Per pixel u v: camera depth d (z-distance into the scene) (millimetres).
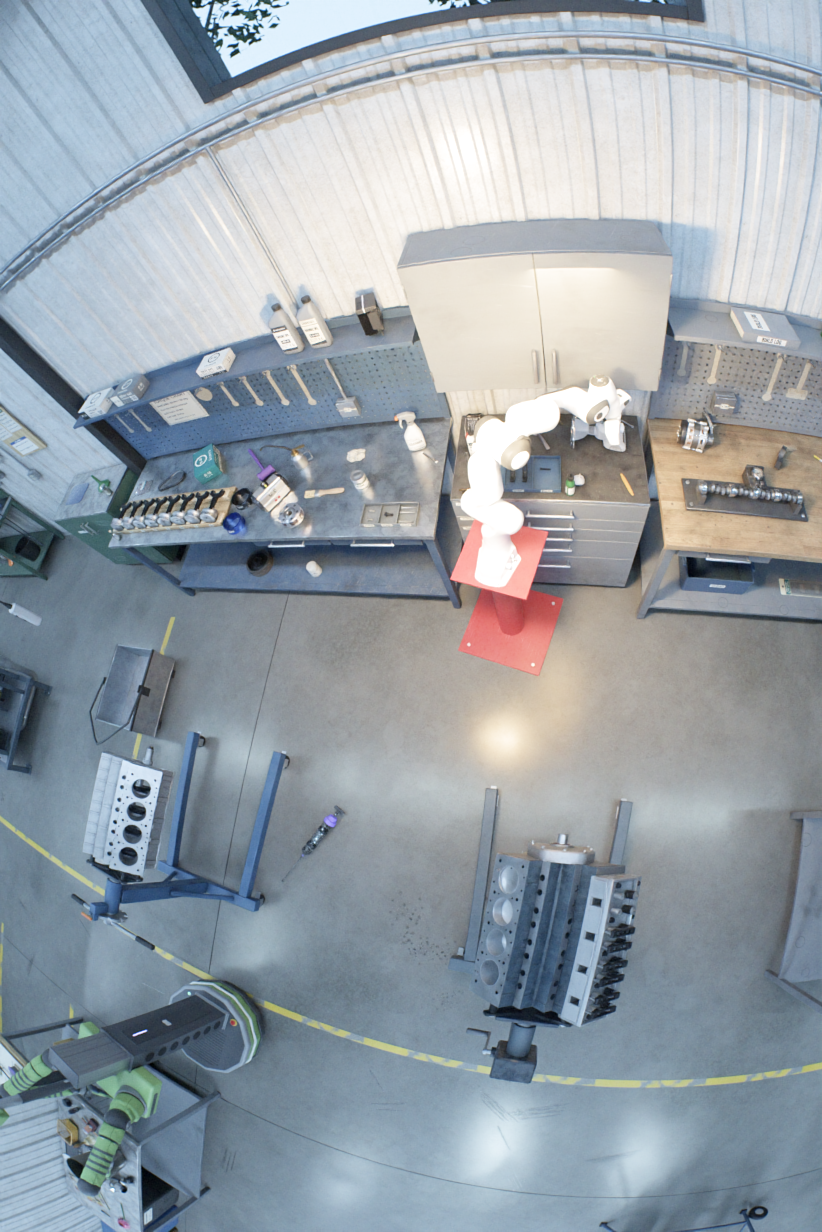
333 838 2560
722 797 1993
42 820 3273
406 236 1398
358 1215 1398
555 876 1312
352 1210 1427
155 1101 1258
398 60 725
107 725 3395
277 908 2479
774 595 2084
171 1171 1603
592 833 2162
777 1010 1378
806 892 1494
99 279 1618
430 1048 1912
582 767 2309
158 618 3625
